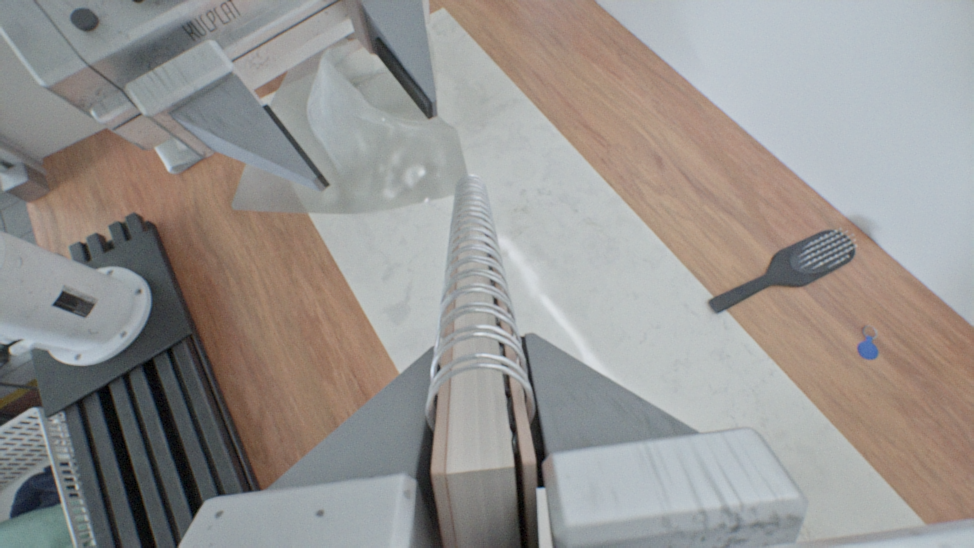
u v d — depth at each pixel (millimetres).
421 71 143
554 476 52
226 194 667
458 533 58
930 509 468
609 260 595
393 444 65
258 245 630
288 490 55
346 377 551
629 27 756
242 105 130
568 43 755
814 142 584
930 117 459
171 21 122
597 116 691
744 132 667
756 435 54
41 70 114
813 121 569
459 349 81
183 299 595
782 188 626
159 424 501
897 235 557
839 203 601
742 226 606
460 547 59
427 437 69
